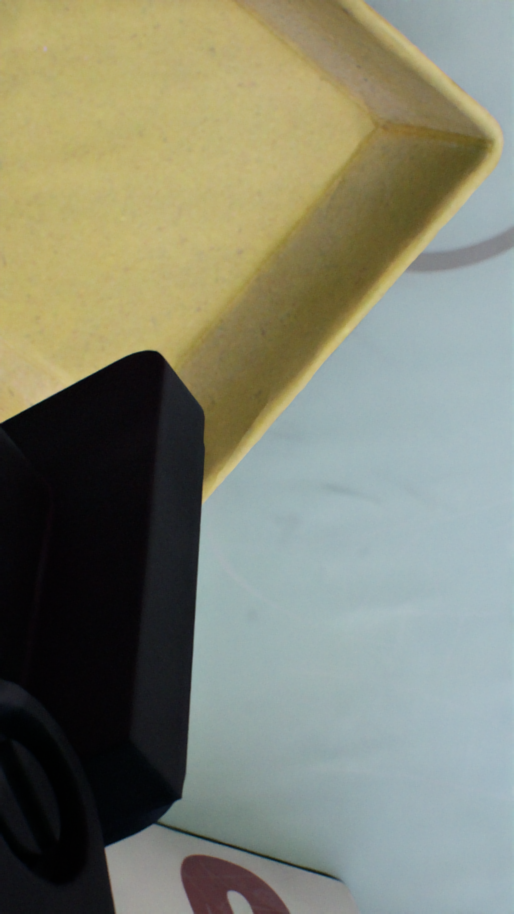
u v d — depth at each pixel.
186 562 0.117
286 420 0.323
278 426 0.323
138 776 0.101
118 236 0.293
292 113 0.292
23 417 0.135
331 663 0.349
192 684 0.342
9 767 0.095
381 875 0.376
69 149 0.284
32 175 0.285
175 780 0.102
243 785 0.356
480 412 0.333
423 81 0.280
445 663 0.356
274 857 0.366
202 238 0.297
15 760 0.094
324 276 0.297
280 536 0.333
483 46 0.301
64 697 0.106
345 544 0.338
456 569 0.347
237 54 0.285
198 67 0.284
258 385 0.299
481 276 0.320
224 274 0.301
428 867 0.379
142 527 0.114
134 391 0.128
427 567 0.345
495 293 0.323
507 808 0.377
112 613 0.109
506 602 0.354
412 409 0.329
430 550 0.343
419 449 0.333
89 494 0.121
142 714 0.102
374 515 0.336
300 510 0.332
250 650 0.342
